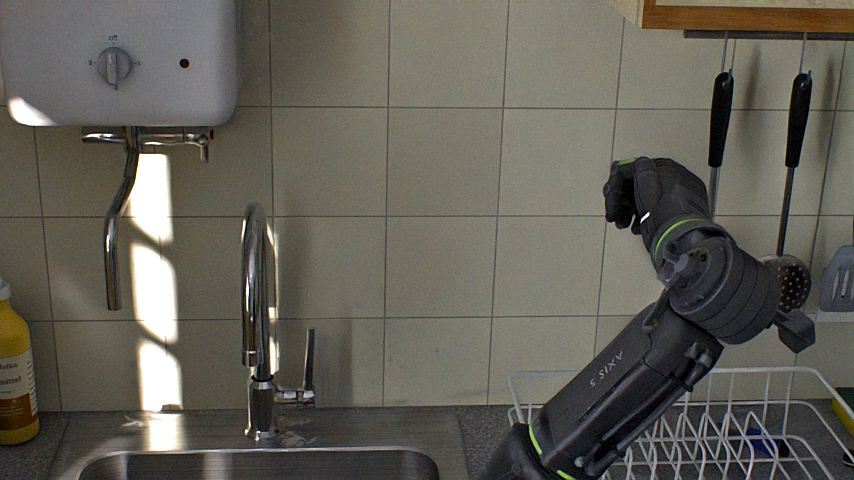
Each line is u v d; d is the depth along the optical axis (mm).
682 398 1726
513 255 1619
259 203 1419
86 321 1601
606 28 1513
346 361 1657
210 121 1327
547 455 935
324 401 1677
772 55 1545
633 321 931
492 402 1701
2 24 1268
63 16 1264
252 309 1329
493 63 1517
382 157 1551
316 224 1578
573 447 928
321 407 1681
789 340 949
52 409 1646
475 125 1546
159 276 1586
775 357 1714
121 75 1278
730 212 1623
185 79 1301
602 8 1503
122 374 1635
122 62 1273
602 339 1678
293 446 1578
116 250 1255
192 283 1594
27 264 1564
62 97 1296
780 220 1567
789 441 1630
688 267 869
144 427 1611
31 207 1535
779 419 1686
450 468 1539
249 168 1541
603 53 1525
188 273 1588
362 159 1550
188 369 1641
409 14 1485
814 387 1738
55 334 1604
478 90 1529
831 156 1605
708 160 1529
